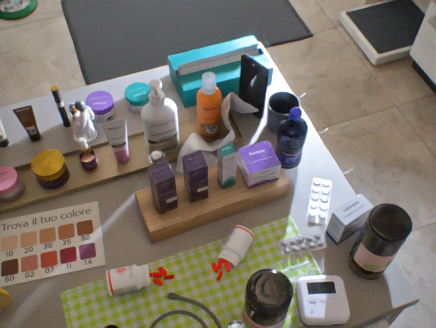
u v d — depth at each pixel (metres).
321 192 1.099
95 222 1.051
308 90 2.498
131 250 1.018
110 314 0.942
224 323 0.935
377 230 0.856
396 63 2.612
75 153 1.147
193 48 2.654
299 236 1.037
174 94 1.259
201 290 0.970
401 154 2.280
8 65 2.577
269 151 1.032
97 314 0.942
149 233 1.003
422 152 2.288
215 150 1.162
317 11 2.842
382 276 0.991
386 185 2.185
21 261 1.000
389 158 2.267
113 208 1.072
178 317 0.940
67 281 0.979
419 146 2.307
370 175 2.214
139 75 1.295
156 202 1.000
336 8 2.859
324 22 2.790
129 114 1.221
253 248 1.022
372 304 0.959
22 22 2.766
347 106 2.441
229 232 1.043
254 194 1.037
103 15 2.798
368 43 2.593
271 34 2.722
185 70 1.234
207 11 2.826
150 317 0.940
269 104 1.173
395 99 2.470
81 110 1.084
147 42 2.677
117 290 0.933
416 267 1.970
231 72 1.220
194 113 1.224
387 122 2.386
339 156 2.271
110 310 0.947
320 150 1.165
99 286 0.973
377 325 0.980
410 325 1.841
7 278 0.979
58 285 0.974
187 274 0.988
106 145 1.162
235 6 2.853
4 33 2.714
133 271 0.940
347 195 1.096
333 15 2.824
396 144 2.312
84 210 1.067
